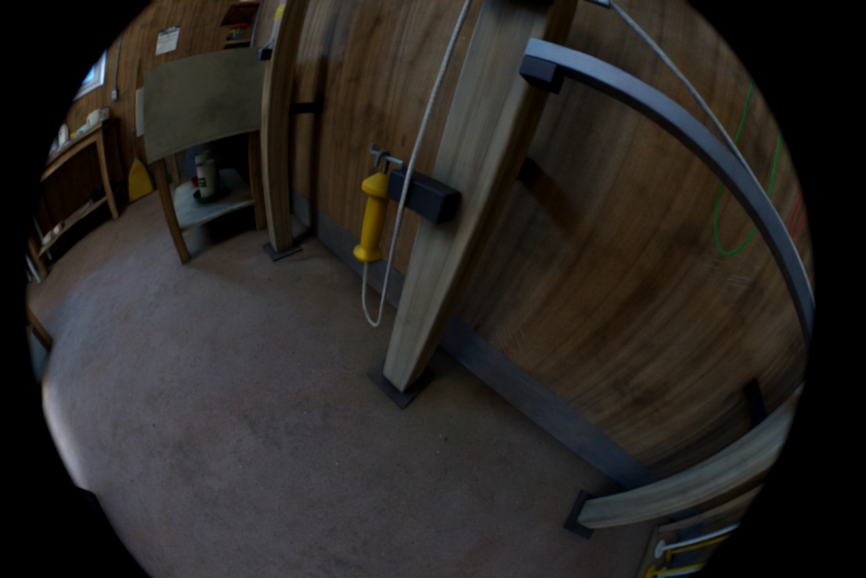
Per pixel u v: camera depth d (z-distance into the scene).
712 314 0.198
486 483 0.464
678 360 0.271
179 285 0.623
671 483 0.181
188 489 0.232
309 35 0.486
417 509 0.395
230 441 0.381
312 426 0.486
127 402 0.265
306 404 0.521
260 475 0.355
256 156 0.729
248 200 0.851
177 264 0.682
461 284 0.367
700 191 0.163
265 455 0.395
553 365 0.500
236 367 0.521
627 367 0.366
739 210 0.105
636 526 0.286
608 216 0.306
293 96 0.707
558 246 0.393
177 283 0.624
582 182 0.313
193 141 0.460
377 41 0.387
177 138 0.397
